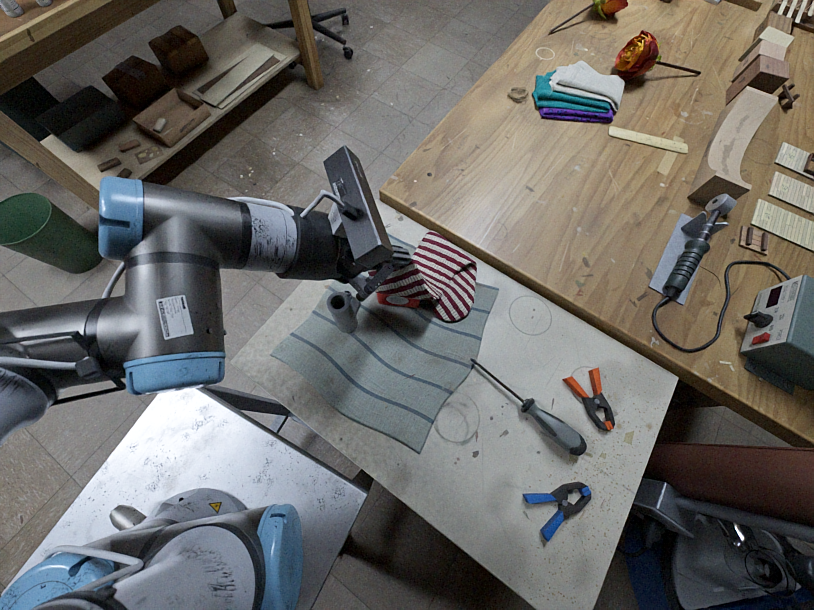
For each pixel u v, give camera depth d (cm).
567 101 69.8
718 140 66.3
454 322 54.9
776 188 63.6
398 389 50.7
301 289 56.8
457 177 63.9
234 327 134.7
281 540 28.7
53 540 43.4
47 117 138.8
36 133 154.9
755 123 65.8
